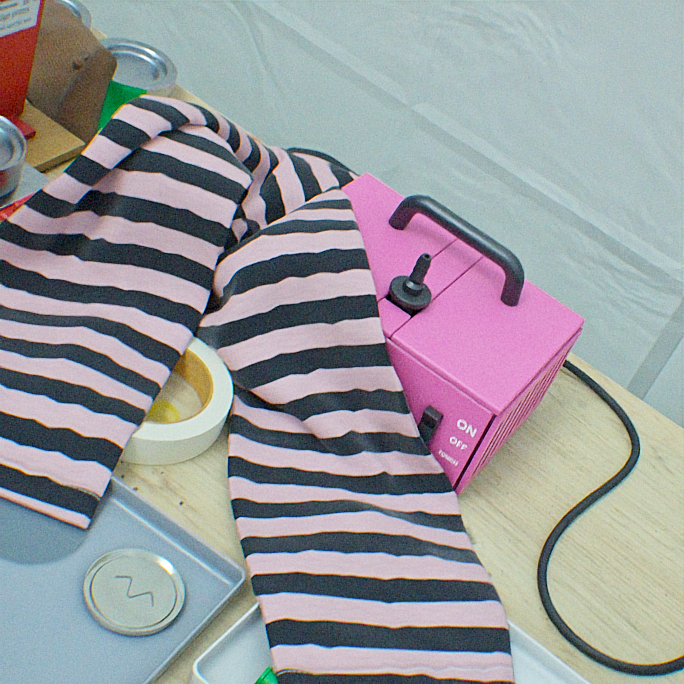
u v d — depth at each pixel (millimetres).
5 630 694
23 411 784
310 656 732
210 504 810
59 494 761
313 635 741
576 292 1208
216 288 885
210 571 770
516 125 1162
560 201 1174
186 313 875
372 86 1216
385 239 923
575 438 986
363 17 1189
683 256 1139
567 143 1146
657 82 1083
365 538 806
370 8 1182
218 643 721
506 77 1146
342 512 819
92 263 875
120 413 798
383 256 907
